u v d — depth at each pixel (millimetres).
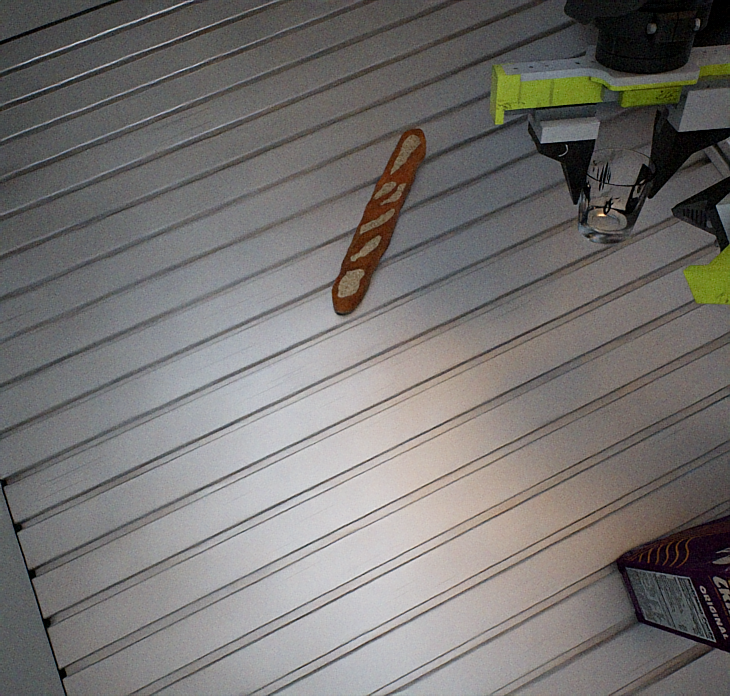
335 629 632
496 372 709
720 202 373
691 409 709
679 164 451
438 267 747
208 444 686
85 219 766
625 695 620
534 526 661
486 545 655
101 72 839
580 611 637
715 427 691
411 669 621
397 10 858
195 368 711
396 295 737
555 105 424
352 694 615
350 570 648
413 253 754
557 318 733
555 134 426
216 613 636
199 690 616
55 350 717
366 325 726
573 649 637
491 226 762
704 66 409
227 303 734
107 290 739
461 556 652
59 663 623
